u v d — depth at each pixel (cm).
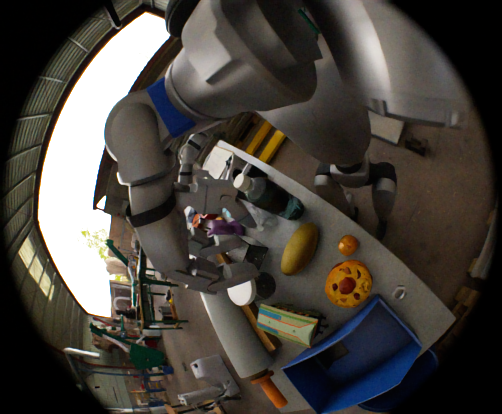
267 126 195.3
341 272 26.1
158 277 413.0
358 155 27.3
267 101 5.1
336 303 24.7
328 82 14.2
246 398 85.1
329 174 49.8
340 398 9.1
